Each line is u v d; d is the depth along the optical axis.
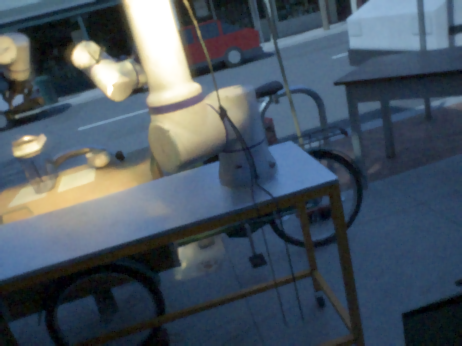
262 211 1.154
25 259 1.158
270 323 1.812
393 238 2.177
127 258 1.705
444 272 1.845
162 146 1.124
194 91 1.084
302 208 1.647
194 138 1.098
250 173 1.249
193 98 1.082
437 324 0.549
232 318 1.901
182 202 1.267
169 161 1.129
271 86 1.882
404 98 2.354
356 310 1.327
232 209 1.135
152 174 1.662
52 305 1.653
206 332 1.857
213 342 1.788
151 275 1.706
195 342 1.815
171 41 1.043
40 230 1.336
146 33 1.020
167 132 1.081
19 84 1.702
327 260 2.138
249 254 2.371
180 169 1.111
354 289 1.298
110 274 1.676
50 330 1.683
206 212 1.157
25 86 1.737
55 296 1.642
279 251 2.325
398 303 1.738
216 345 1.767
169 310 2.069
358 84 2.487
